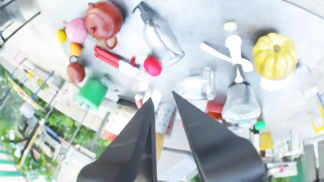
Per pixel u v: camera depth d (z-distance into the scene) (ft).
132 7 0.932
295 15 0.579
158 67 1.140
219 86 1.275
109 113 7.203
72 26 0.977
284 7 0.584
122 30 1.120
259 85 1.099
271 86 0.976
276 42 0.645
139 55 1.288
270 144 4.724
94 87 1.841
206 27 0.886
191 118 0.221
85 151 5.268
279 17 0.641
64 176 4.100
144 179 0.215
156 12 0.914
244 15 0.732
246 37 0.832
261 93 1.163
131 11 0.960
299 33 0.638
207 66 1.138
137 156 0.188
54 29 1.390
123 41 1.212
